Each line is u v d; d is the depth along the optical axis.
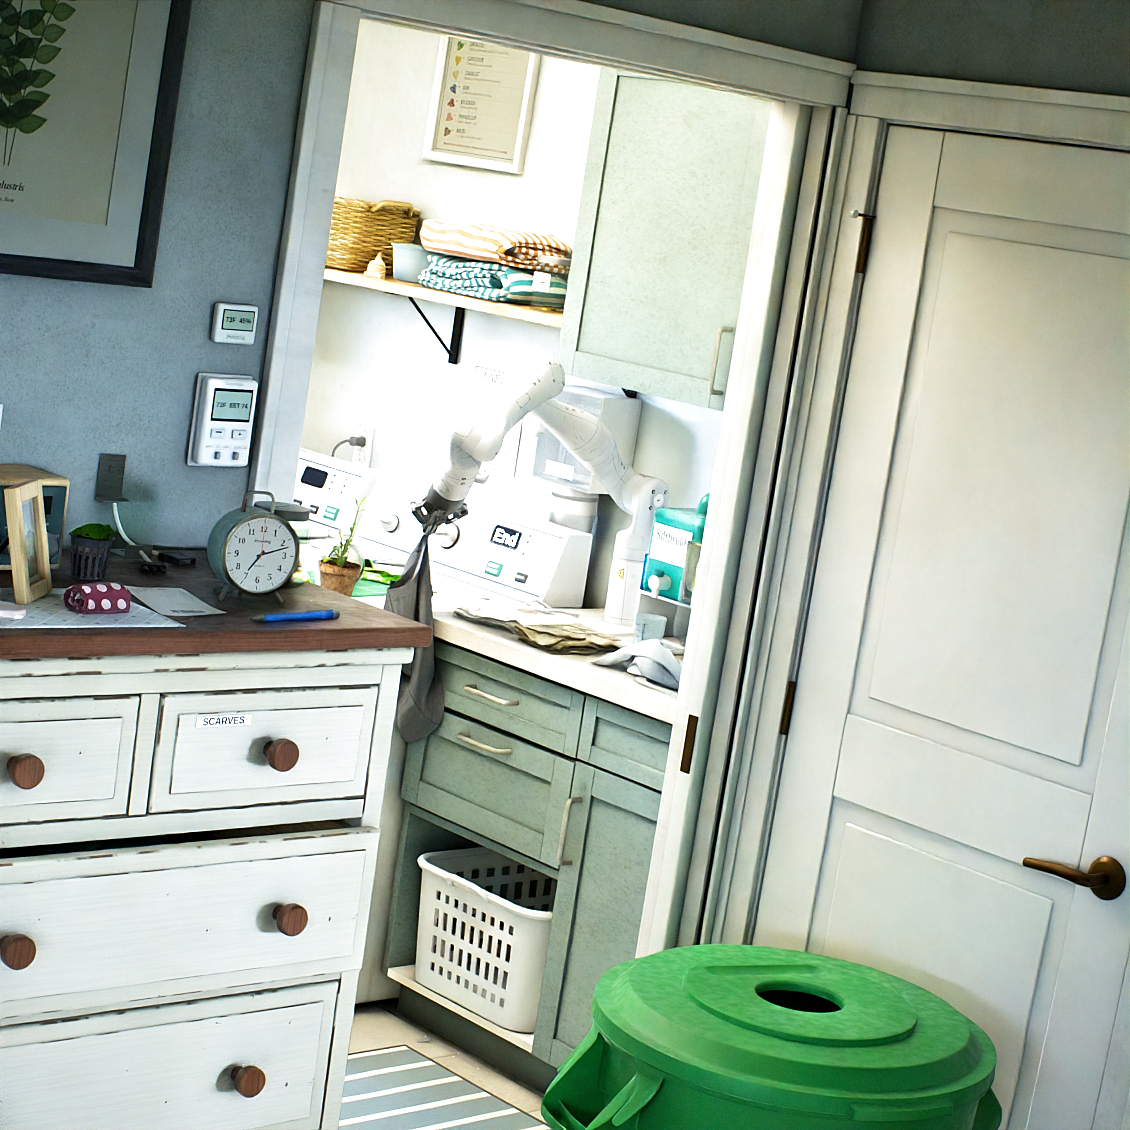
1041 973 3.555
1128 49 3.435
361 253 5.812
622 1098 3.206
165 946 2.625
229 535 2.750
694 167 4.823
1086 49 3.489
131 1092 2.686
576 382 5.554
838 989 3.443
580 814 4.666
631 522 5.422
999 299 3.611
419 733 4.949
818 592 3.870
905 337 3.741
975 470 3.644
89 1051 2.633
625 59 3.457
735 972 3.474
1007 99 3.578
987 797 3.623
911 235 3.732
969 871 3.649
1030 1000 3.564
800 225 3.844
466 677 4.922
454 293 5.509
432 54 5.934
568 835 4.691
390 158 6.052
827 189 3.811
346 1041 2.905
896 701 3.755
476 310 5.402
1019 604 3.584
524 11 3.307
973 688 3.646
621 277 4.974
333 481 5.850
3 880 2.463
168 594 2.774
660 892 4.034
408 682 4.928
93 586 2.592
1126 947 3.439
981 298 3.636
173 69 2.929
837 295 3.822
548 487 5.622
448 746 4.963
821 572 3.865
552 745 4.724
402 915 5.126
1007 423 3.601
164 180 2.951
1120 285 3.453
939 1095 3.171
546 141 5.630
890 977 3.567
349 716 2.791
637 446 5.409
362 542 5.709
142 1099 2.699
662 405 5.352
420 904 5.049
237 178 3.057
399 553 5.610
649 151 4.915
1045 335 3.550
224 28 2.993
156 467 3.069
